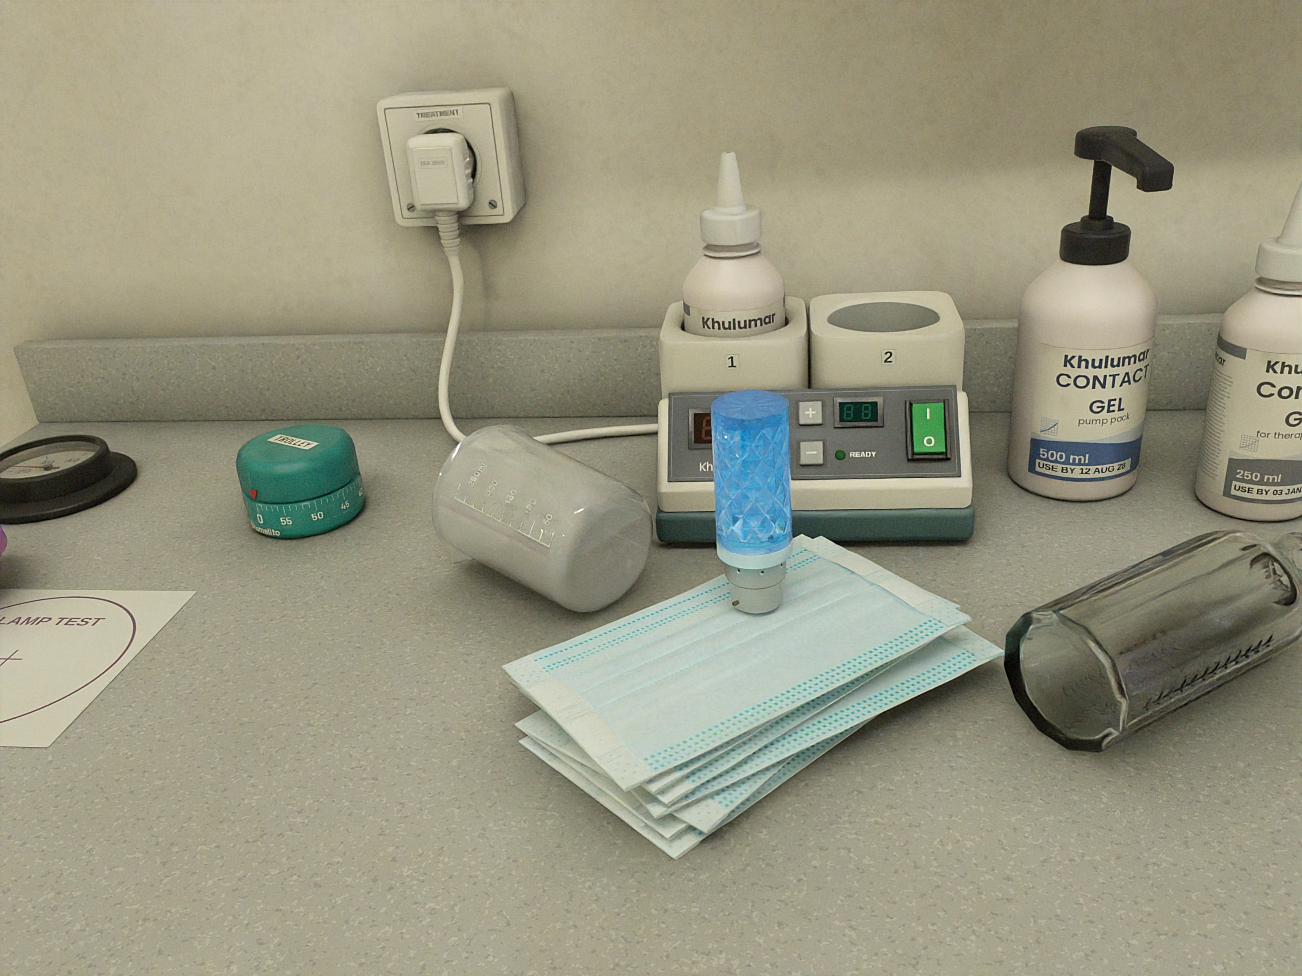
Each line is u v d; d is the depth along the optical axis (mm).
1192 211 717
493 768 467
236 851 435
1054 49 688
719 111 730
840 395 606
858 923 383
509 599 587
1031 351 621
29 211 827
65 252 837
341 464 663
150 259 830
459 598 591
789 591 511
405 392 814
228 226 811
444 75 744
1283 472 589
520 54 731
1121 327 592
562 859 418
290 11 740
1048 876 396
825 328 614
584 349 781
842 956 371
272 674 540
